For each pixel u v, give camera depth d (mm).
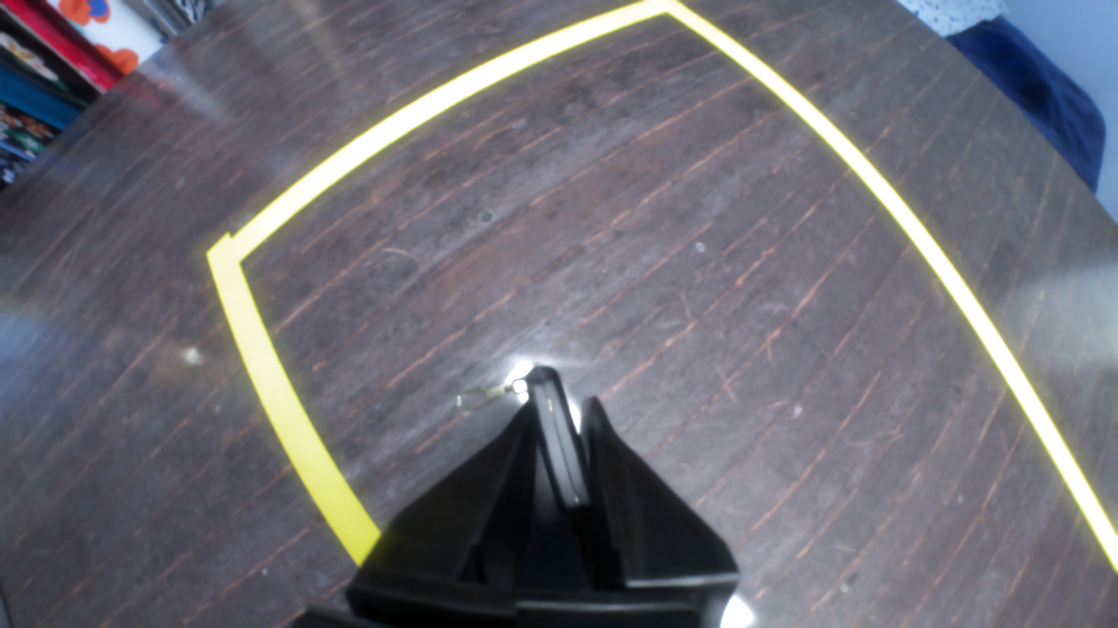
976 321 140
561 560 121
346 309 144
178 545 117
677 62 178
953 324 140
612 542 60
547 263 147
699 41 184
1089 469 117
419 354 139
